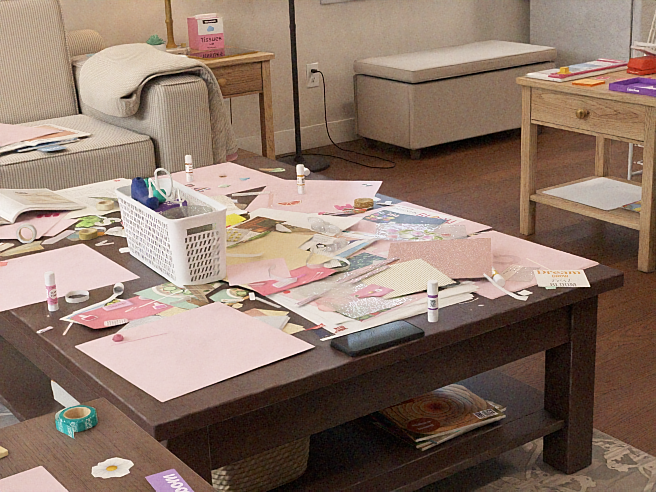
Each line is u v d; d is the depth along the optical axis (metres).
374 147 5.330
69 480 1.285
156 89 3.645
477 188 4.563
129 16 4.696
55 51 4.065
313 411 1.898
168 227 2.182
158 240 2.256
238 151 4.714
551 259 2.309
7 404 2.488
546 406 2.341
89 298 2.203
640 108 3.401
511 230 4.002
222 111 3.821
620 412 2.619
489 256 2.272
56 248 2.524
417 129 4.977
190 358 1.895
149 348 1.944
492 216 4.177
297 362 1.866
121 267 2.375
